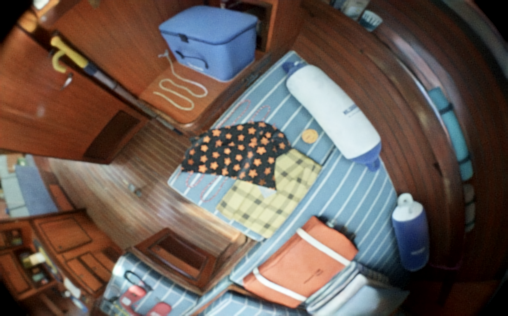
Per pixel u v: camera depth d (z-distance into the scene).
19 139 0.297
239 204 0.640
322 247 0.597
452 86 0.285
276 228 0.690
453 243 0.331
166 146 1.409
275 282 0.586
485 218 0.227
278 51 0.730
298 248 0.611
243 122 0.748
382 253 0.698
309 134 0.688
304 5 0.427
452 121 0.300
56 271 0.425
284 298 0.575
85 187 1.312
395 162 0.720
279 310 0.571
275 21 0.451
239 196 0.648
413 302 0.482
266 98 0.767
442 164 0.373
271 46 0.619
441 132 0.334
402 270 0.685
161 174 1.378
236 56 0.521
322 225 0.633
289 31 0.614
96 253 0.927
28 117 0.310
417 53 0.337
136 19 0.304
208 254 1.290
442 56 0.247
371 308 0.370
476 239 0.254
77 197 1.288
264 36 0.541
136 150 1.391
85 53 0.252
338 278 0.648
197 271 0.946
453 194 0.342
